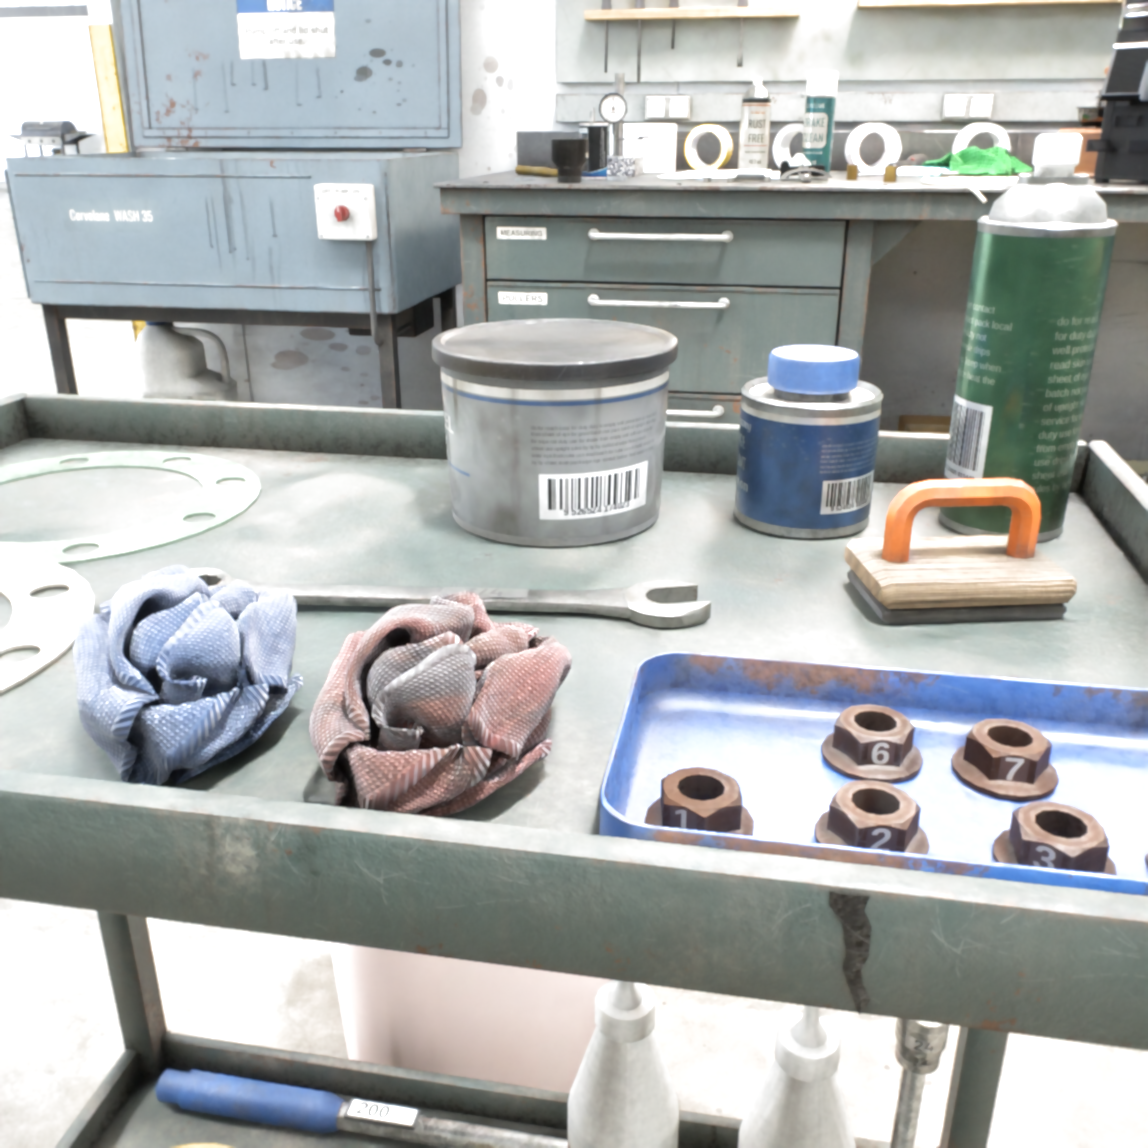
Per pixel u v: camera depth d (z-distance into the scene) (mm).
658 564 564
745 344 2190
